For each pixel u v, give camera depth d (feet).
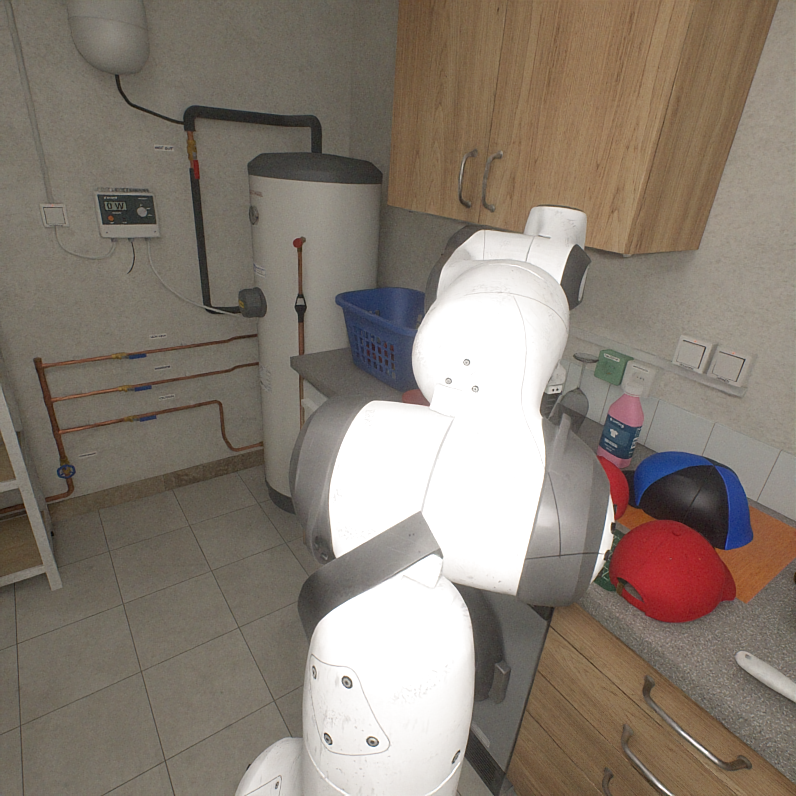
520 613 3.798
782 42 3.385
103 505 7.832
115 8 5.075
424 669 0.852
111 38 5.152
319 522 1.051
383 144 7.132
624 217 3.433
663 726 2.948
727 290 3.956
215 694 5.354
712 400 4.214
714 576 2.817
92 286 6.609
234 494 8.410
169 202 6.733
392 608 0.898
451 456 0.998
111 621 6.060
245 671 5.611
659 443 4.625
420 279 7.068
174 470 8.330
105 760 4.717
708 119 3.428
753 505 4.000
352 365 6.006
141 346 7.257
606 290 4.796
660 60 3.055
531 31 3.720
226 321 7.831
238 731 5.035
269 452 7.808
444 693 0.877
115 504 7.937
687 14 2.905
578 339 5.160
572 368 5.237
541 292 1.198
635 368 4.555
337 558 0.972
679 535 2.903
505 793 4.712
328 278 6.370
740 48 3.317
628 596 2.958
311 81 7.152
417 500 0.979
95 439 7.405
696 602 2.788
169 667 5.589
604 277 4.786
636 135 3.259
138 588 6.529
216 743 4.920
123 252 6.657
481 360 1.044
